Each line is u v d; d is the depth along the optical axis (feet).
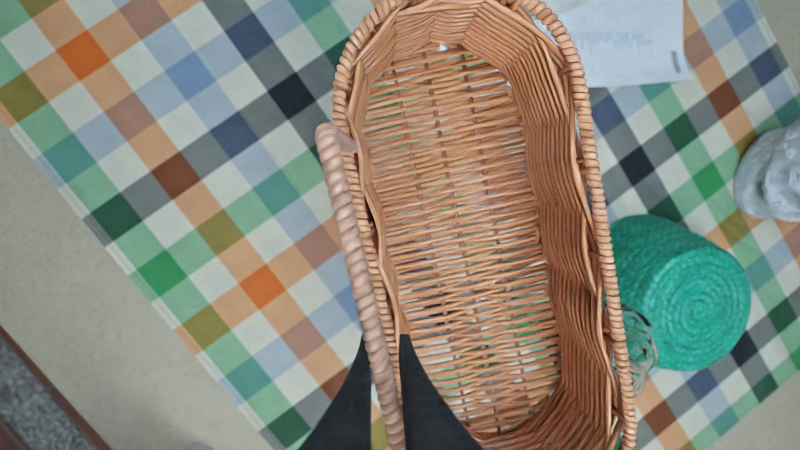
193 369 1.915
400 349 0.521
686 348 1.825
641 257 1.855
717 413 2.337
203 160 1.854
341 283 1.981
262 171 1.893
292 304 1.955
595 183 0.706
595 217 0.720
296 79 1.885
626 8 2.082
